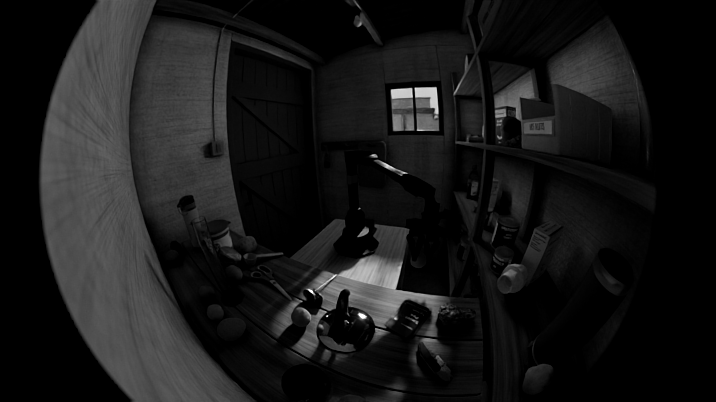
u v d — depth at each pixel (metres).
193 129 0.682
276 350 0.250
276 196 1.381
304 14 0.812
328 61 1.512
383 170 0.612
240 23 0.643
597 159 0.093
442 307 0.327
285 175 1.494
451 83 1.123
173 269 0.423
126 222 0.134
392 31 1.111
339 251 0.760
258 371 0.185
